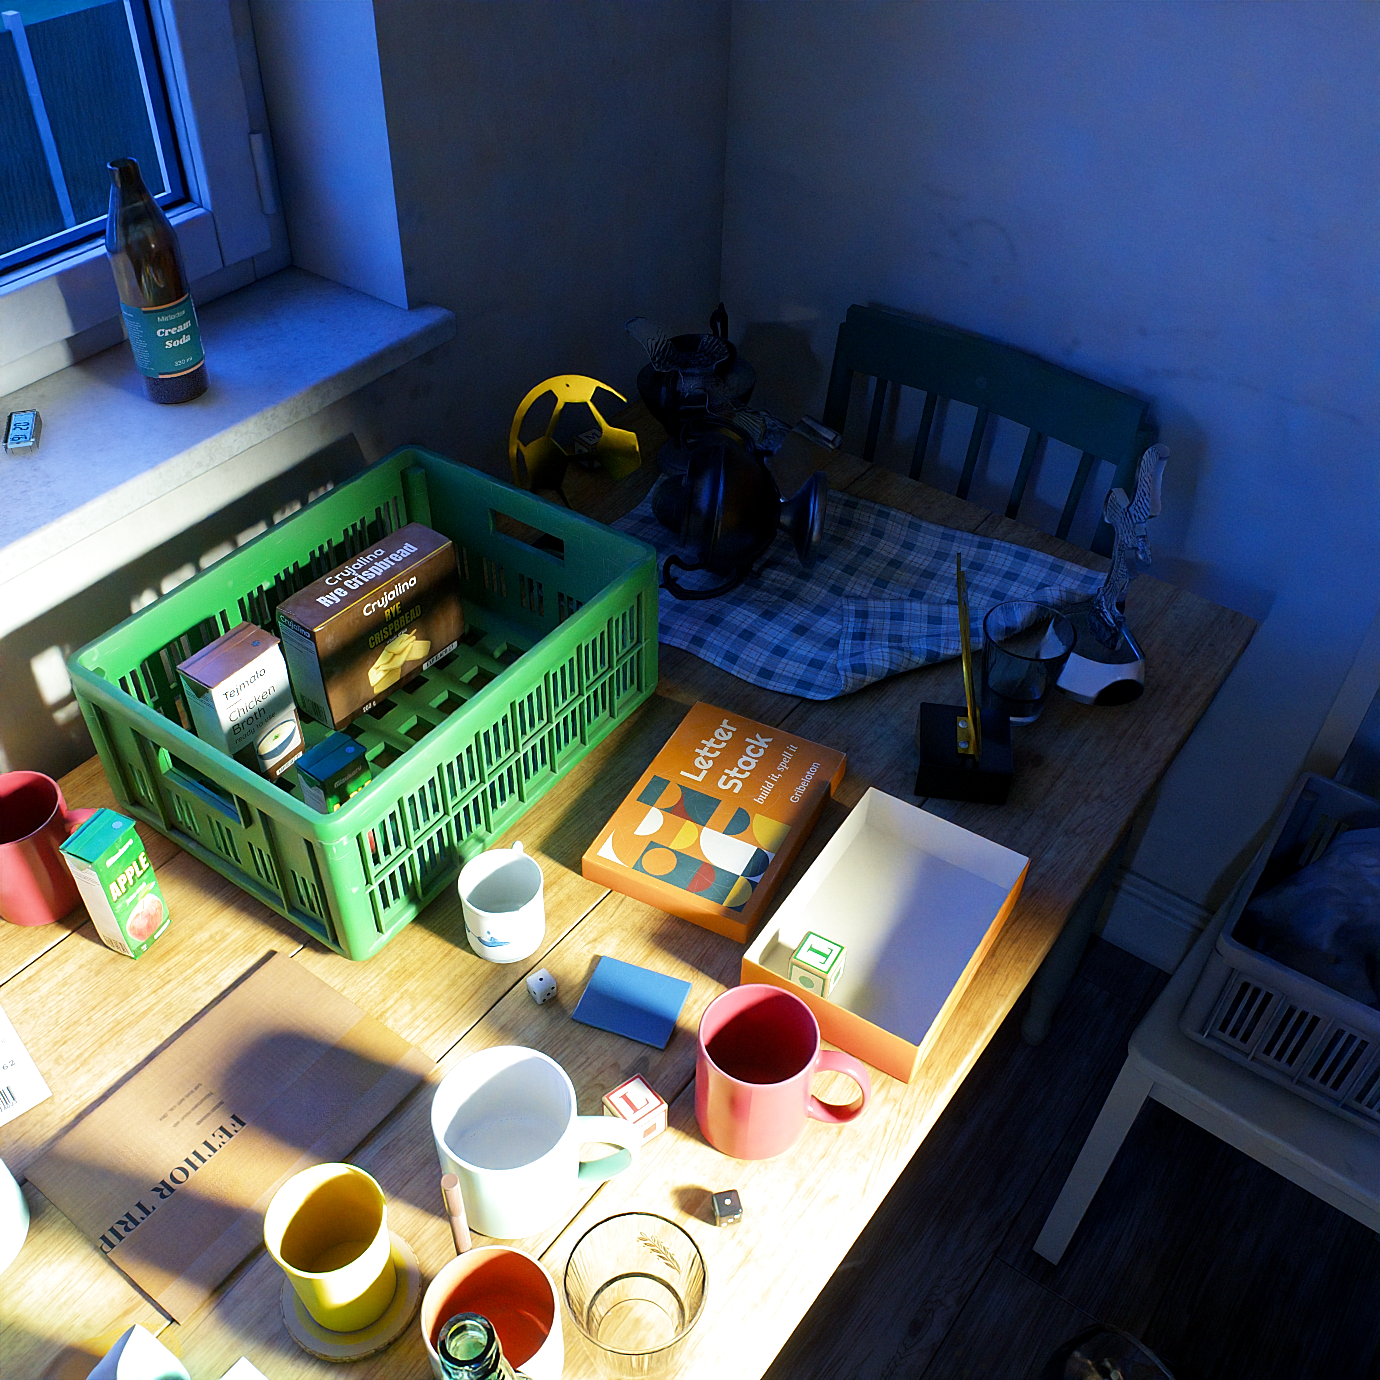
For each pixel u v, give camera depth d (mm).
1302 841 1434
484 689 1015
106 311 1209
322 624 1126
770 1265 861
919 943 1054
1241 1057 1286
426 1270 852
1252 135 1271
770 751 1180
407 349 1287
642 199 1555
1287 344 1361
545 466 1338
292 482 1292
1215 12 1229
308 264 1378
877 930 1063
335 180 1280
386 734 1200
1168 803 1789
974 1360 1524
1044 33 1338
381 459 1246
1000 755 1158
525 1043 981
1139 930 1926
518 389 1518
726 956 1044
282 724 1131
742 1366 813
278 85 1255
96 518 1074
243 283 1349
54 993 999
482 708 1009
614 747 1212
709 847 1096
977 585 1403
